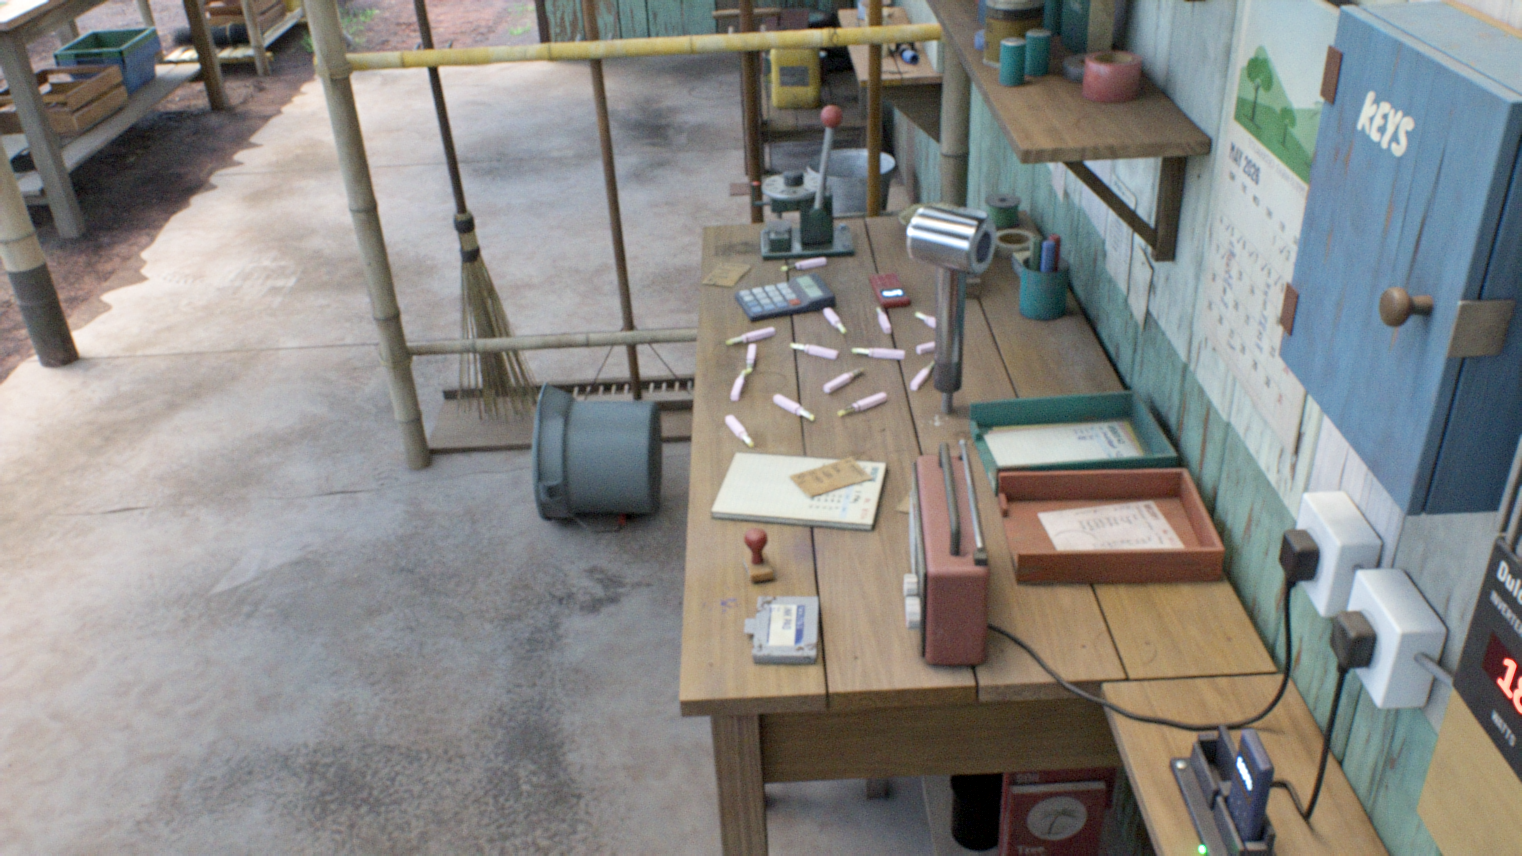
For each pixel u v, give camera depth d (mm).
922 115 3696
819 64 5016
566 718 2441
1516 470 692
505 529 2992
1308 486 1302
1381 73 917
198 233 4729
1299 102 1256
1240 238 1428
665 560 2859
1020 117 1612
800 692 1370
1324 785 1226
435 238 4578
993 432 1796
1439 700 1057
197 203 5008
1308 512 1195
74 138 5148
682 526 2970
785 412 1884
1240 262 1431
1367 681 1093
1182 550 1479
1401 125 892
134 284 4357
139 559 2956
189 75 5921
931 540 1367
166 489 3212
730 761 1455
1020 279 2244
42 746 2441
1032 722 1459
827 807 2222
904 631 1448
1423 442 885
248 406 3565
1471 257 814
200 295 4240
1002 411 1800
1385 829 1163
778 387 1950
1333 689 1258
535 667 2571
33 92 4492
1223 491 1536
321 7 2661
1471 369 855
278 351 3853
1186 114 1600
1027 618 1457
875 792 2225
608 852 2159
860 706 1380
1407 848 1123
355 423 3455
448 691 2521
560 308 4023
